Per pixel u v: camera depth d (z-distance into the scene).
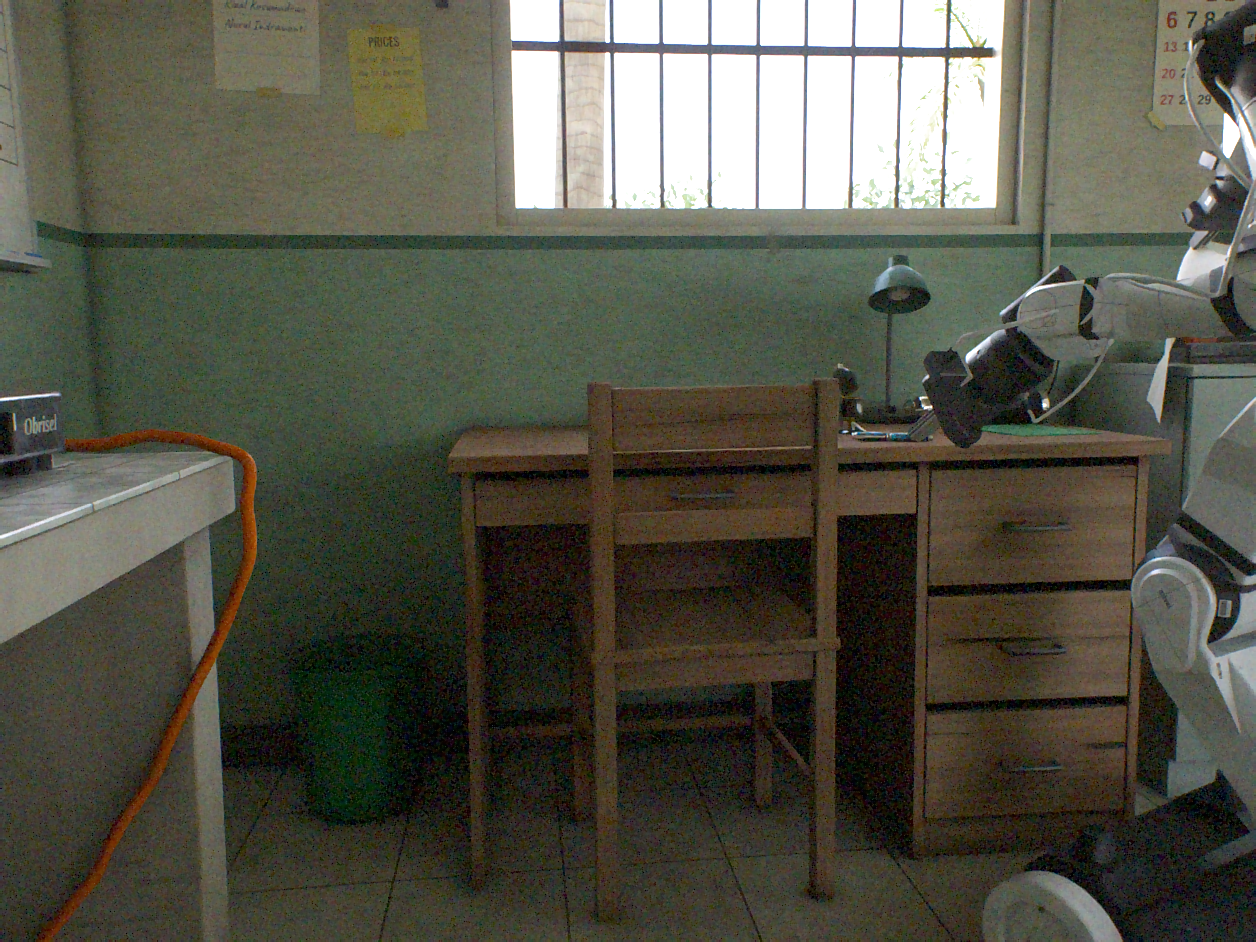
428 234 2.233
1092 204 2.386
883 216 2.367
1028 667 1.850
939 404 1.401
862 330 2.362
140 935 1.144
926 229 2.351
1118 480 1.828
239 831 2.017
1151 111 2.372
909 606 1.844
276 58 2.160
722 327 2.326
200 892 1.146
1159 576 1.427
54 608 0.730
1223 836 1.560
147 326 2.193
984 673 1.843
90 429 2.159
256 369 2.226
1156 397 2.053
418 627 2.328
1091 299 1.209
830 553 1.675
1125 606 1.857
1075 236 2.391
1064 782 1.883
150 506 0.919
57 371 2.015
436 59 2.195
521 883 1.803
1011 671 1.848
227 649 2.288
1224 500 1.397
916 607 1.815
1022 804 1.879
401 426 2.273
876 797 2.048
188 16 2.134
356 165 2.201
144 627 1.107
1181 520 1.444
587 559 2.310
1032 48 2.330
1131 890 1.408
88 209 2.155
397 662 2.231
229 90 2.158
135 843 1.132
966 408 1.366
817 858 1.731
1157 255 2.417
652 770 2.270
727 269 2.312
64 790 1.117
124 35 2.126
